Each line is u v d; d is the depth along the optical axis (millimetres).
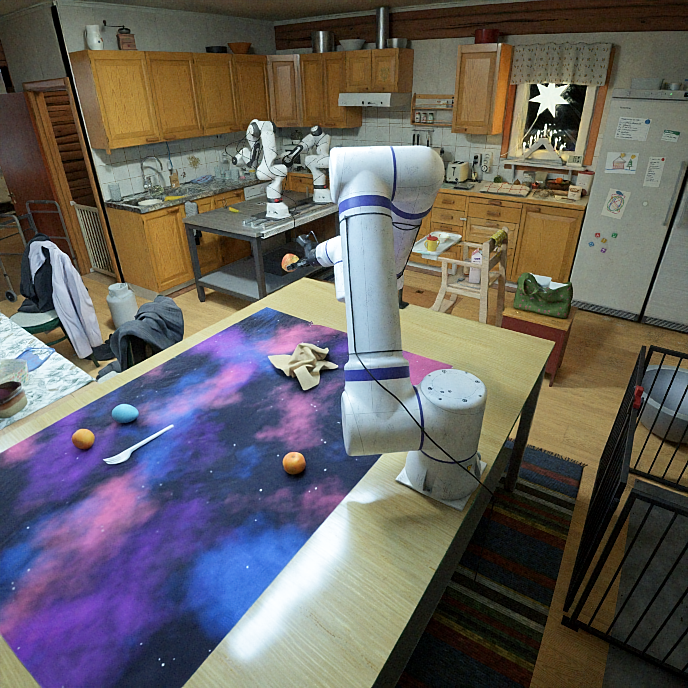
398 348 1056
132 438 1336
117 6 3577
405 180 1069
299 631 851
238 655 813
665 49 3268
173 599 906
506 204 3908
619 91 3050
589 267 3668
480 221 4104
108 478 1197
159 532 1048
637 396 1612
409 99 4495
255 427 1374
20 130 4137
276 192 3545
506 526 2015
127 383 1587
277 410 1444
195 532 1049
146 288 4188
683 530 1959
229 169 5072
